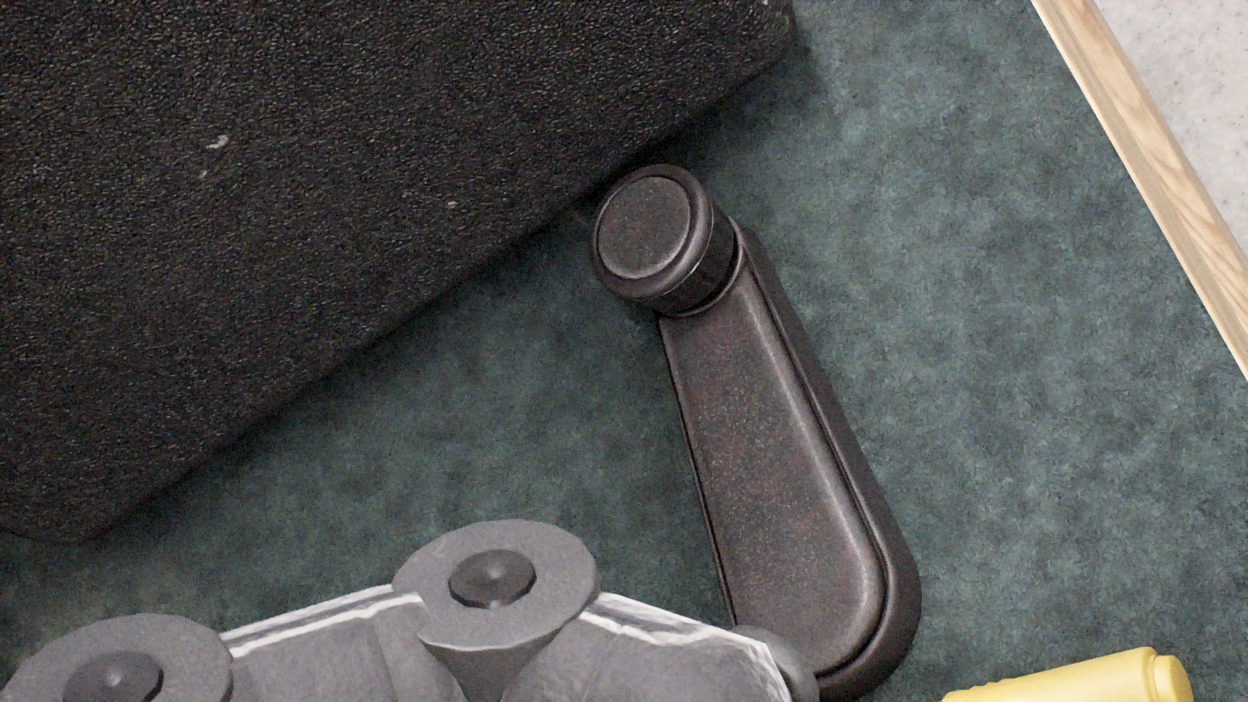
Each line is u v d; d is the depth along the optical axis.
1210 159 1.444
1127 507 0.427
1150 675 0.396
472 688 0.149
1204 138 1.451
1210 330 0.430
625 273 0.474
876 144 0.489
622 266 0.475
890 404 0.464
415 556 0.157
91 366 0.492
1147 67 1.493
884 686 0.443
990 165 0.471
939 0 0.493
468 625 0.150
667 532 0.485
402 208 0.481
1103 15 1.526
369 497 0.537
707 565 0.476
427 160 0.471
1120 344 0.440
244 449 0.566
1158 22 1.500
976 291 0.462
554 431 0.512
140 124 0.433
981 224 0.467
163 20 0.412
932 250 0.471
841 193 0.490
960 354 0.459
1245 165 1.428
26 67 0.411
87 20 0.406
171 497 0.575
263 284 0.488
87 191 0.444
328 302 0.501
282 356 0.513
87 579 0.582
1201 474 0.421
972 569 0.441
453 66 0.448
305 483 0.550
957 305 0.463
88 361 0.490
